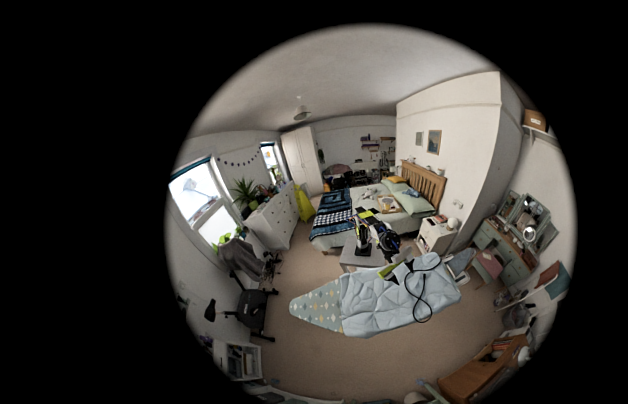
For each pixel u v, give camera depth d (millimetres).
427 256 752
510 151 536
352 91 1065
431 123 1169
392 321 472
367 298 578
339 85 819
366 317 497
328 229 1509
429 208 1617
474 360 388
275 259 1690
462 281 593
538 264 469
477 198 940
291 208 2340
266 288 1320
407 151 2113
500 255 1200
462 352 595
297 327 972
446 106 762
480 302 993
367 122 2905
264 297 1093
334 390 416
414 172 2025
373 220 527
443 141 1133
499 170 713
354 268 1661
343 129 2931
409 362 678
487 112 385
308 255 1860
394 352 794
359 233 765
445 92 635
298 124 2253
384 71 553
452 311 1031
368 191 2103
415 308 510
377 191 2311
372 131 3158
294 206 2500
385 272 425
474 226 1346
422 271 675
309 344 832
